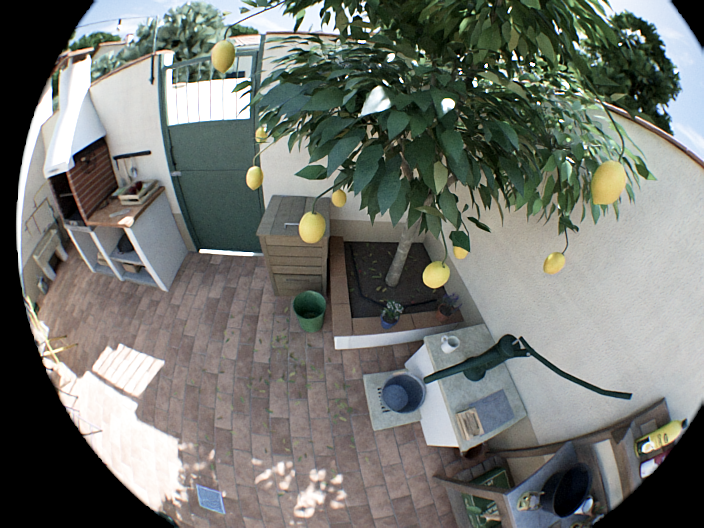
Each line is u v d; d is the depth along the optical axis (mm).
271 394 1082
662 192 319
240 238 1915
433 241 2203
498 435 903
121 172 1016
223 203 1635
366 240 2251
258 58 1005
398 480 726
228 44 266
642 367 273
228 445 644
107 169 846
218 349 1196
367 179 300
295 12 403
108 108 594
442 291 1891
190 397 788
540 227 991
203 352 1118
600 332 550
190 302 1396
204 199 1552
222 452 578
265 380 1149
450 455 895
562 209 473
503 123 295
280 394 1105
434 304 1754
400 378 1222
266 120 590
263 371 1202
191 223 1643
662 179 313
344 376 1349
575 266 757
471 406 837
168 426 498
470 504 417
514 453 659
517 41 312
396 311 1291
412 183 629
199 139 1228
